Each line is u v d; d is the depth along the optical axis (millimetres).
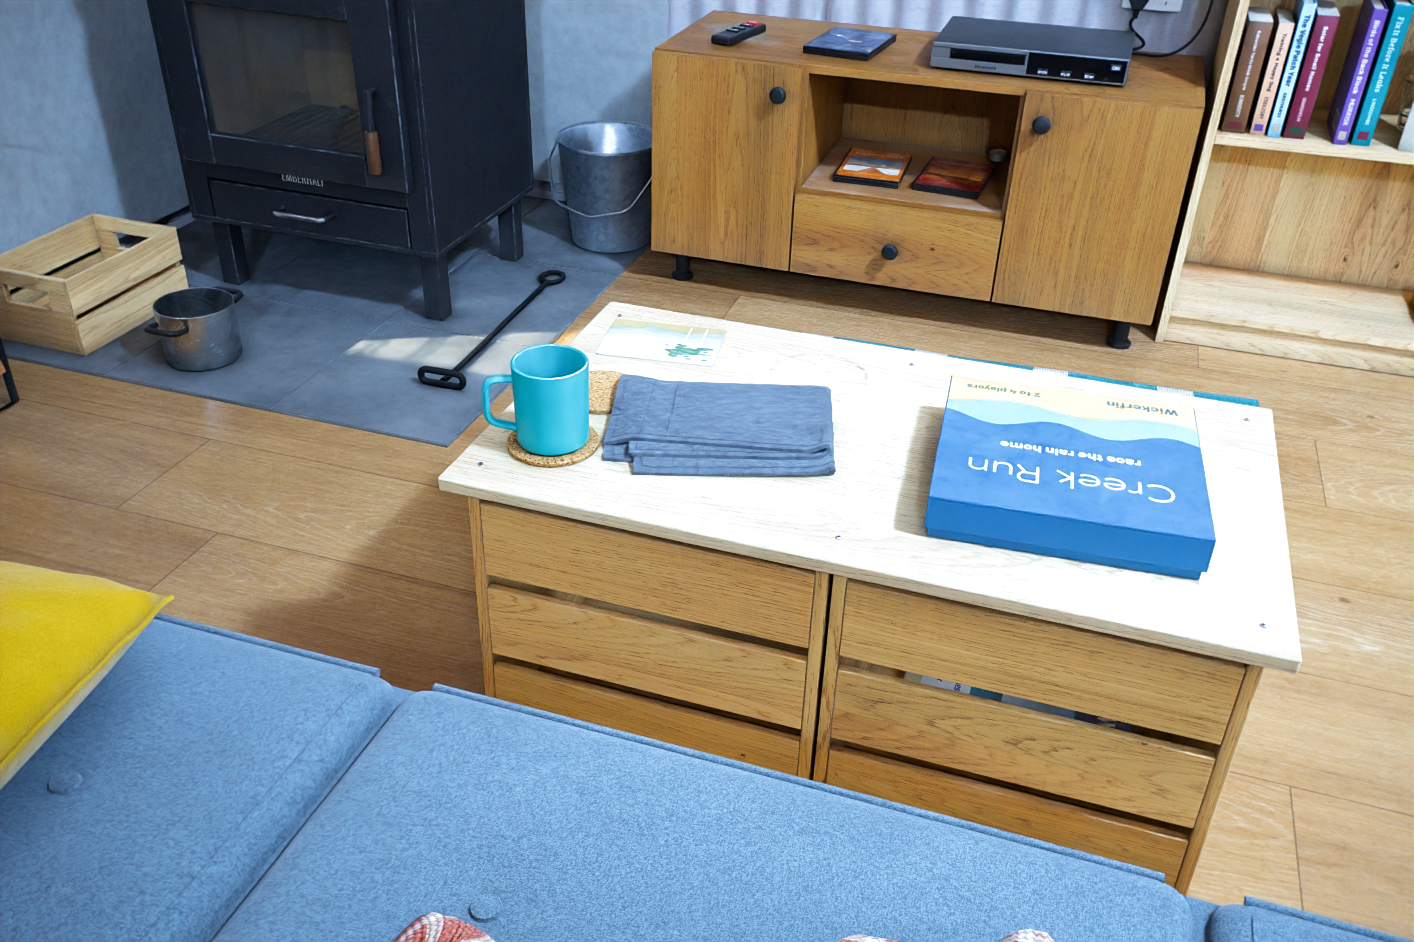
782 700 1325
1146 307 2407
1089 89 2291
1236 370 2447
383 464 2068
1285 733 1584
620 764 925
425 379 2288
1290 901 1362
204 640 1037
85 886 819
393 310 2565
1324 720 1606
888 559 1192
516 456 1325
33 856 839
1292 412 2306
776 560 1208
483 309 2581
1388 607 1813
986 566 1187
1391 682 1673
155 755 921
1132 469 1249
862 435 1392
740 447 1336
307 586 1784
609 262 2813
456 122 2385
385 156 2307
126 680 986
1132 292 2401
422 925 745
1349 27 2407
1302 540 1952
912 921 811
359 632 1701
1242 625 1121
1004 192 2528
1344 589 1846
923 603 1203
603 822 874
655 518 1240
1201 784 1206
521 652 1414
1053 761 1250
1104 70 2293
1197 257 2707
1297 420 2281
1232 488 1318
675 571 1282
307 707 970
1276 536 1244
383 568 1825
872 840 869
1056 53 2306
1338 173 2539
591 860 846
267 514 1935
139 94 2684
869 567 1180
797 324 2575
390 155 2303
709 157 2535
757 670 1315
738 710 1352
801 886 831
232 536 1883
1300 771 1528
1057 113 2280
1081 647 1171
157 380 2281
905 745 1301
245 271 2656
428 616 1734
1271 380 2414
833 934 799
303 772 921
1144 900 837
